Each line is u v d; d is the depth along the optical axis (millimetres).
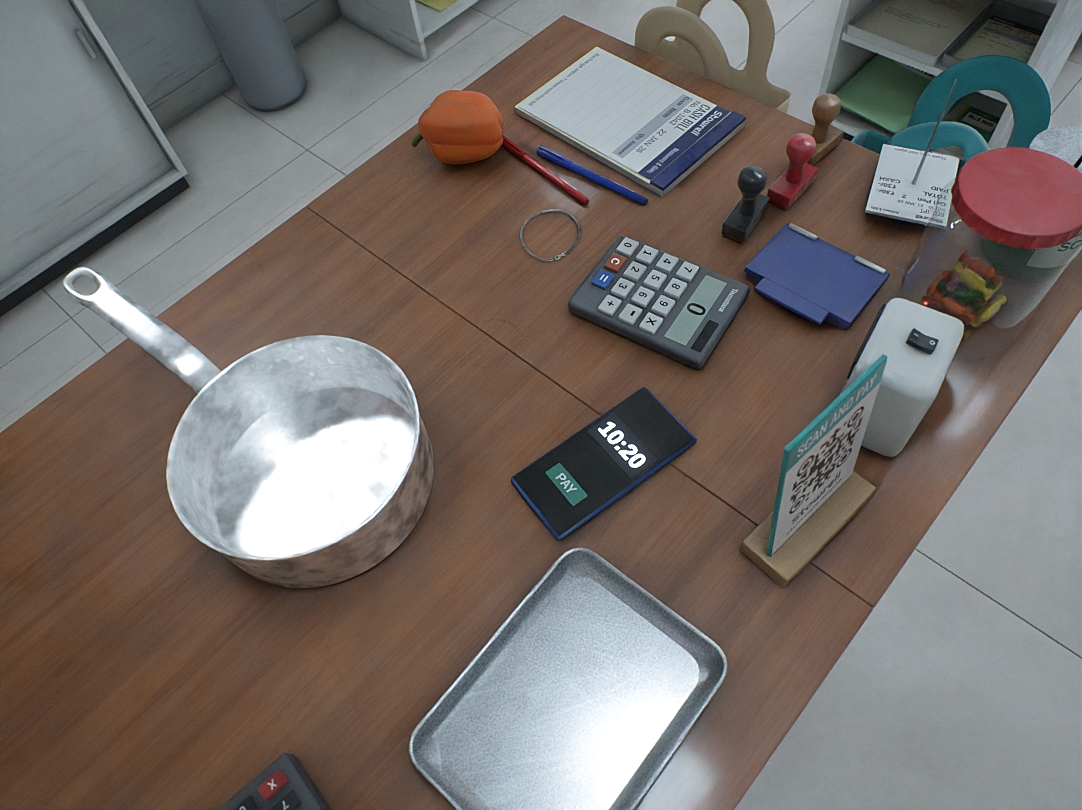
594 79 931
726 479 652
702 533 628
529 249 808
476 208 847
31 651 625
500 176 871
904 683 1390
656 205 826
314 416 715
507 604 611
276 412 720
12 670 618
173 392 750
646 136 870
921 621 1444
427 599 619
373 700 581
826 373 698
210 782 561
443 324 766
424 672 589
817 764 1334
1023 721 1342
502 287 784
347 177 892
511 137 904
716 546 621
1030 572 1474
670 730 548
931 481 635
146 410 742
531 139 899
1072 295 719
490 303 775
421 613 613
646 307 733
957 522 1538
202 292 816
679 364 717
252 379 685
